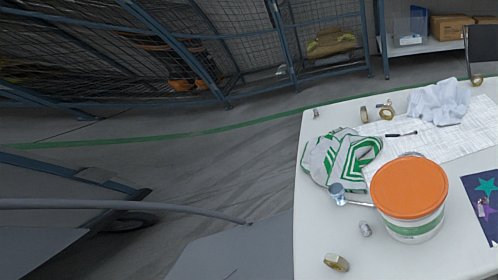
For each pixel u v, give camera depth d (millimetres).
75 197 965
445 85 759
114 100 1974
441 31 2437
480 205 504
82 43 1877
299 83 2332
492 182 560
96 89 1807
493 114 742
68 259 1062
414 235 423
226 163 1497
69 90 1639
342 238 441
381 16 1975
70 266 1042
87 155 1500
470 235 467
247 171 1462
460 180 562
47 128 1670
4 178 897
